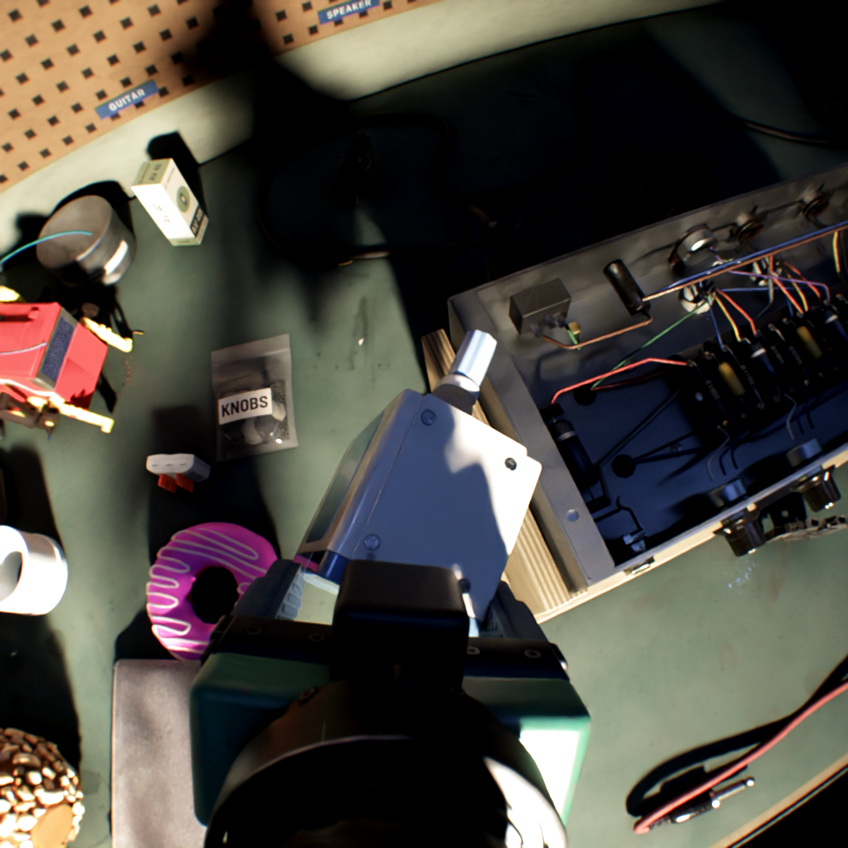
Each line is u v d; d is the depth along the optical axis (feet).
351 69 1.715
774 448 0.919
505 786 0.236
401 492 0.567
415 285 1.517
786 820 3.198
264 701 0.307
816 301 0.976
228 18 1.324
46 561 1.241
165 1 1.198
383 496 0.560
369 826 0.199
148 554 1.313
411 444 0.582
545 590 0.813
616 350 1.002
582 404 0.971
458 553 0.575
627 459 0.927
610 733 1.111
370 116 1.742
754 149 1.633
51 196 1.588
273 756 0.230
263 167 1.723
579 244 1.530
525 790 0.237
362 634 0.321
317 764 0.228
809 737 1.061
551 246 1.533
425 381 1.417
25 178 1.481
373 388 1.421
